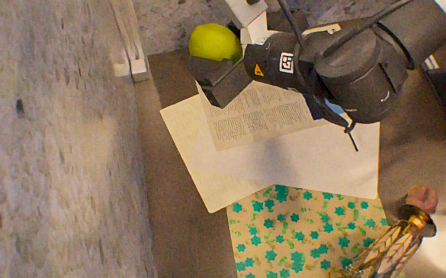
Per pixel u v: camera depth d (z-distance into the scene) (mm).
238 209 680
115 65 627
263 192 691
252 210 677
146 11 751
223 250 650
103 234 376
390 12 333
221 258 645
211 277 631
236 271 634
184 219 678
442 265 616
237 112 765
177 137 750
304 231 656
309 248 643
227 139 739
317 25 859
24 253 210
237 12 433
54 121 301
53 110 304
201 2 758
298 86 422
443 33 358
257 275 628
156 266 644
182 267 641
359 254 633
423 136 724
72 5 417
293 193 687
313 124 744
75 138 348
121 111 606
